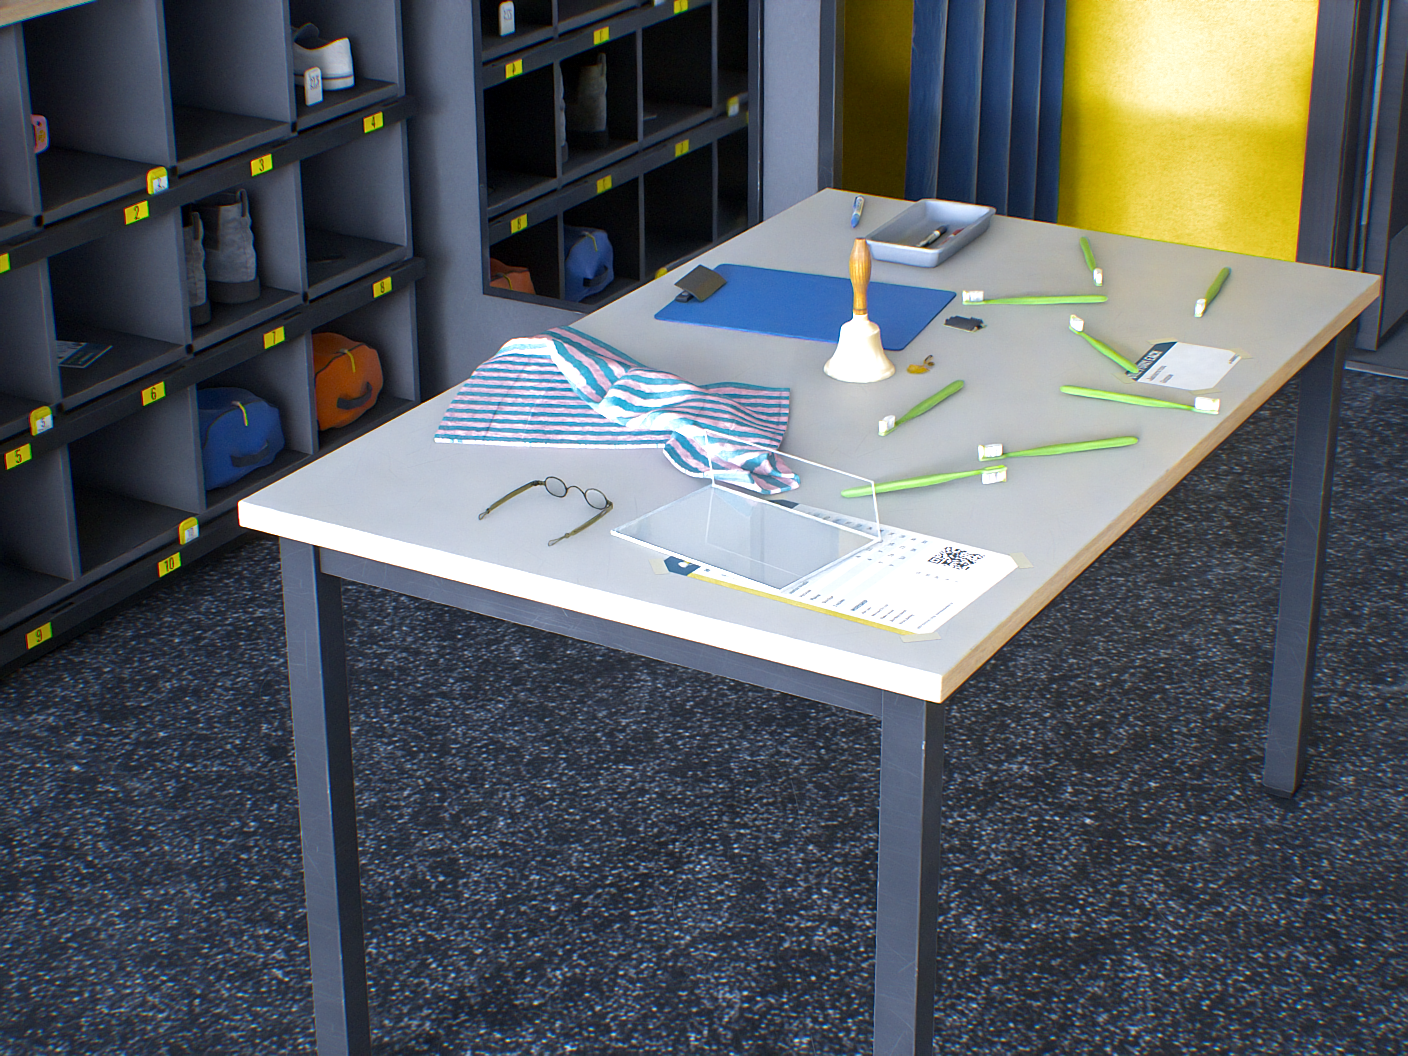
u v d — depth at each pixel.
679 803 3.636
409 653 4.063
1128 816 3.598
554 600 2.554
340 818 2.876
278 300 4.339
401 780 3.699
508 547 2.616
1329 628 4.129
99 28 4.003
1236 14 4.996
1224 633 4.115
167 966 3.272
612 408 2.910
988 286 3.348
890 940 2.526
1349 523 4.501
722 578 2.547
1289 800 3.637
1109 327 3.204
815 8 4.173
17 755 3.770
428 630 4.137
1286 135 5.029
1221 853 3.508
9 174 3.794
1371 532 4.466
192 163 4.074
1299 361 3.137
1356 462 4.750
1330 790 3.661
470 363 4.782
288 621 2.788
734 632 2.456
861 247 3.004
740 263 3.438
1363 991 3.210
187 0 4.281
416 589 2.692
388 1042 3.121
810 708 3.891
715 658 2.526
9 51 3.709
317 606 2.761
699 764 3.737
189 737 3.817
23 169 3.776
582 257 4.552
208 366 4.166
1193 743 3.788
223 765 3.741
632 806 3.629
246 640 4.107
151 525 4.218
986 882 3.444
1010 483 2.760
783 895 3.417
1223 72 5.049
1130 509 2.711
